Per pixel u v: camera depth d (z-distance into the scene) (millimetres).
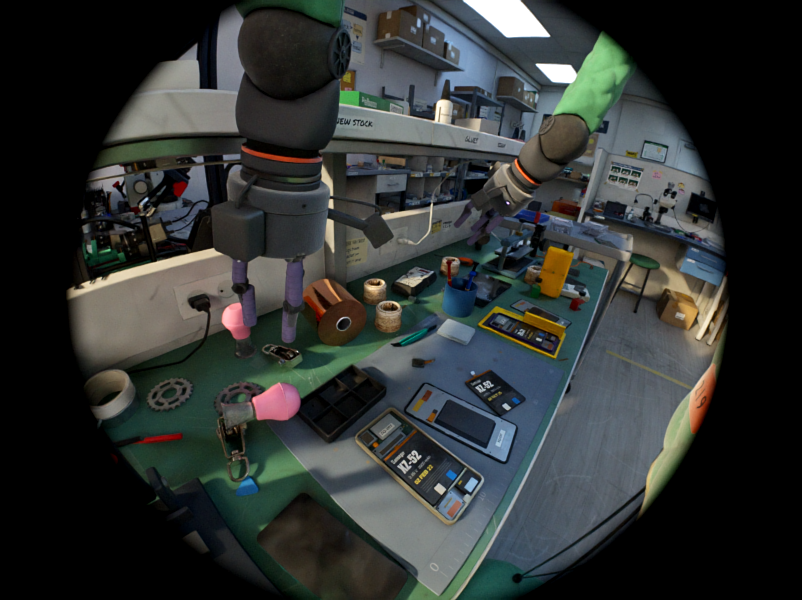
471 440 388
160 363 461
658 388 1548
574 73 4091
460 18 2862
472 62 3448
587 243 1174
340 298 517
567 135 389
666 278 2534
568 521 911
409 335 598
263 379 461
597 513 926
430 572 247
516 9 2378
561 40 2930
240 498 294
